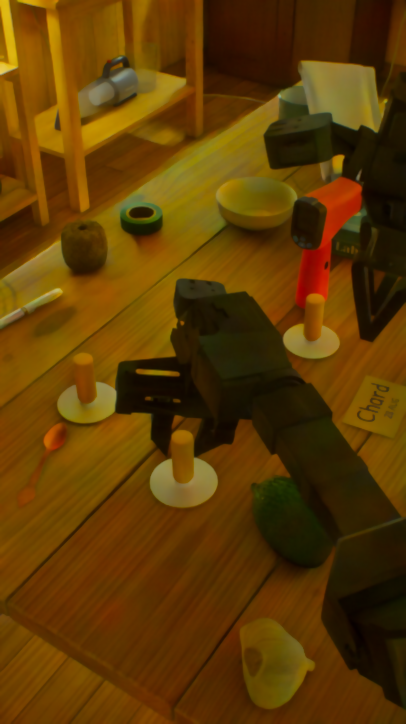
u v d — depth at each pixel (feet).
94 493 2.823
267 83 11.740
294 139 1.946
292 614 2.471
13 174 9.269
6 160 9.203
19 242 8.554
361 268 1.975
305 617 2.464
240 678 2.315
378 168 1.961
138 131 10.585
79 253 3.737
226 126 10.720
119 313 3.613
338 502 1.716
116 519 2.739
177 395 2.464
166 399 2.506
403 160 1.955
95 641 2.399
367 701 2.265
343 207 3.388
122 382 2.450
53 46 7.918
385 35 11.408
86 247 3.722
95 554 2.631
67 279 3.795
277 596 2.517
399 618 1.395
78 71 10.121
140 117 9.347
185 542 2.670
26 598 2.506
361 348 3.429
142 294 3.720
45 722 4.699
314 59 10.999
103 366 3.331
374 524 1.674
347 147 1.968
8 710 4.752
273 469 2.913
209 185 4.483
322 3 10.518
